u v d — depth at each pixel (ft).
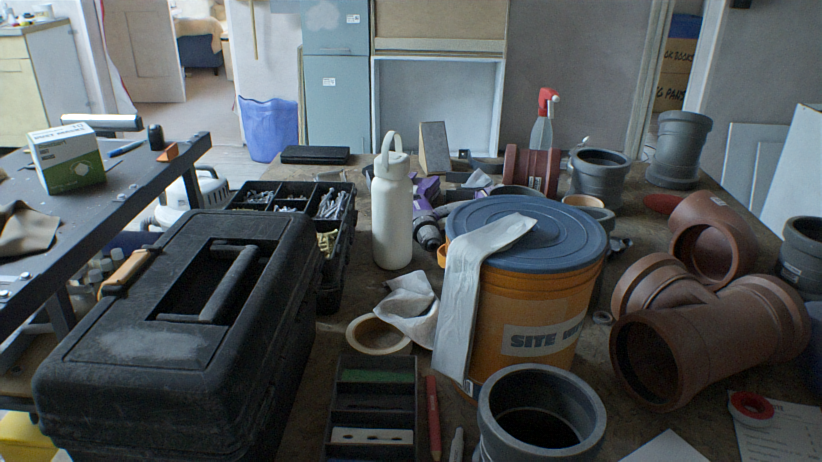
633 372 2.449
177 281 1.977
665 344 2.634
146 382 1.506
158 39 15.499
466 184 4.533
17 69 10.544
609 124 12.089
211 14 22.149
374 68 10.704
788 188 6.015
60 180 4.177
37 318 4.385
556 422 2.059
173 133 13.717
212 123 14.482
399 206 3.110
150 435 1.550
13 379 3.920
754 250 3.064
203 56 19.246
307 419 2.282
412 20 10.205
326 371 2.543
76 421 1.551
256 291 1.904
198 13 21.050
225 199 7.051
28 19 11.147
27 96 10.825
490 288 2.005
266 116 11.291
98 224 3.581
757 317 2.313
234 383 1.552
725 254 3.460
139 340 1.656
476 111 11.967
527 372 1.989
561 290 1.954
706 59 8.546
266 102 12.101
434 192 4.206
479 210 2.309
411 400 2.360
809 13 7.967
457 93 11.800
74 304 4.776
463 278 2.022
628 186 4.536
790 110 8.692
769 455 2.098
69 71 11.678
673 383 2.399
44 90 10.912
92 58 11.961
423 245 3.434
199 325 1.732
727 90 8.607
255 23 11.452
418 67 11.579
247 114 11.374
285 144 11.669
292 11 10.927
